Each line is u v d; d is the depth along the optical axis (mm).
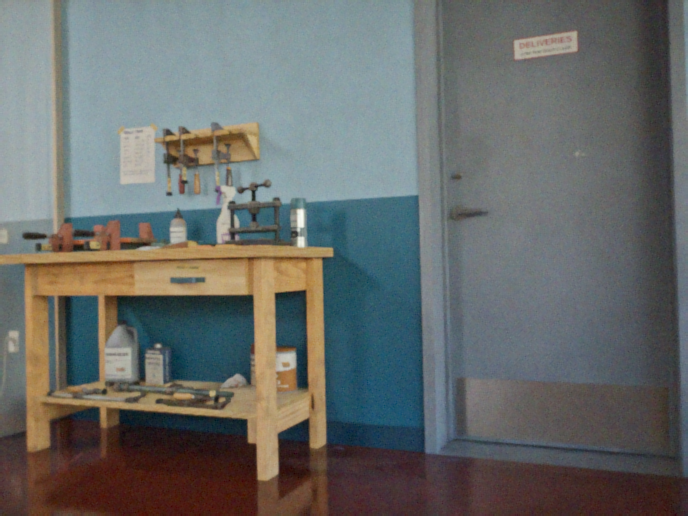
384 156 2803
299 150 2962
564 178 2707
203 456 2735
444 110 2902
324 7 2919
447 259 2877
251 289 2437
